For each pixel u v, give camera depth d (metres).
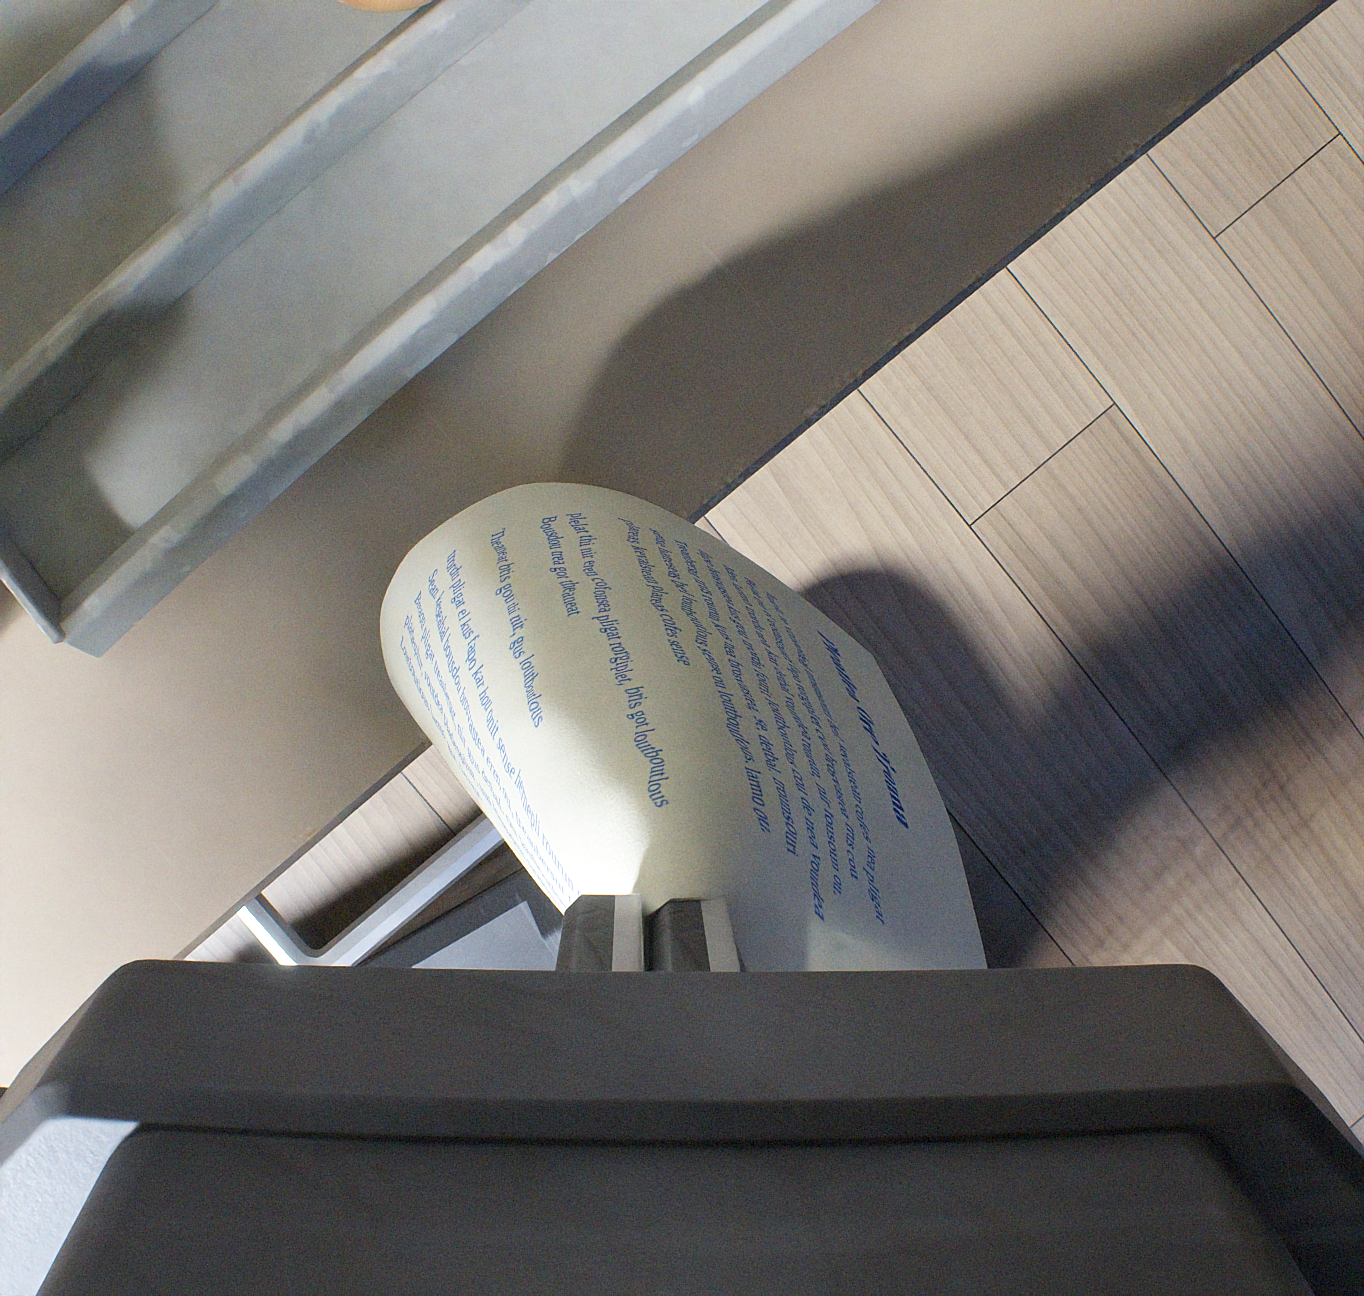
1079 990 0.130
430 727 0.300
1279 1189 0.114
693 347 0.363
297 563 0.364
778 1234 0.100
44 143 0.338
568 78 0.344
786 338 0.363
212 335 0.347
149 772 0.368
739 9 0.344
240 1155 0.107
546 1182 0.106
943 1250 0.098
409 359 0.343
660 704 0.236
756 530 1.166
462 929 0.994
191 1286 0.091
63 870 0.369
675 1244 0.099
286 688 0.367
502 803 0.254
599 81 0.344
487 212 0.346
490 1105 0.111
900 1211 0.103
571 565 0.283
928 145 0.360
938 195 0.361
